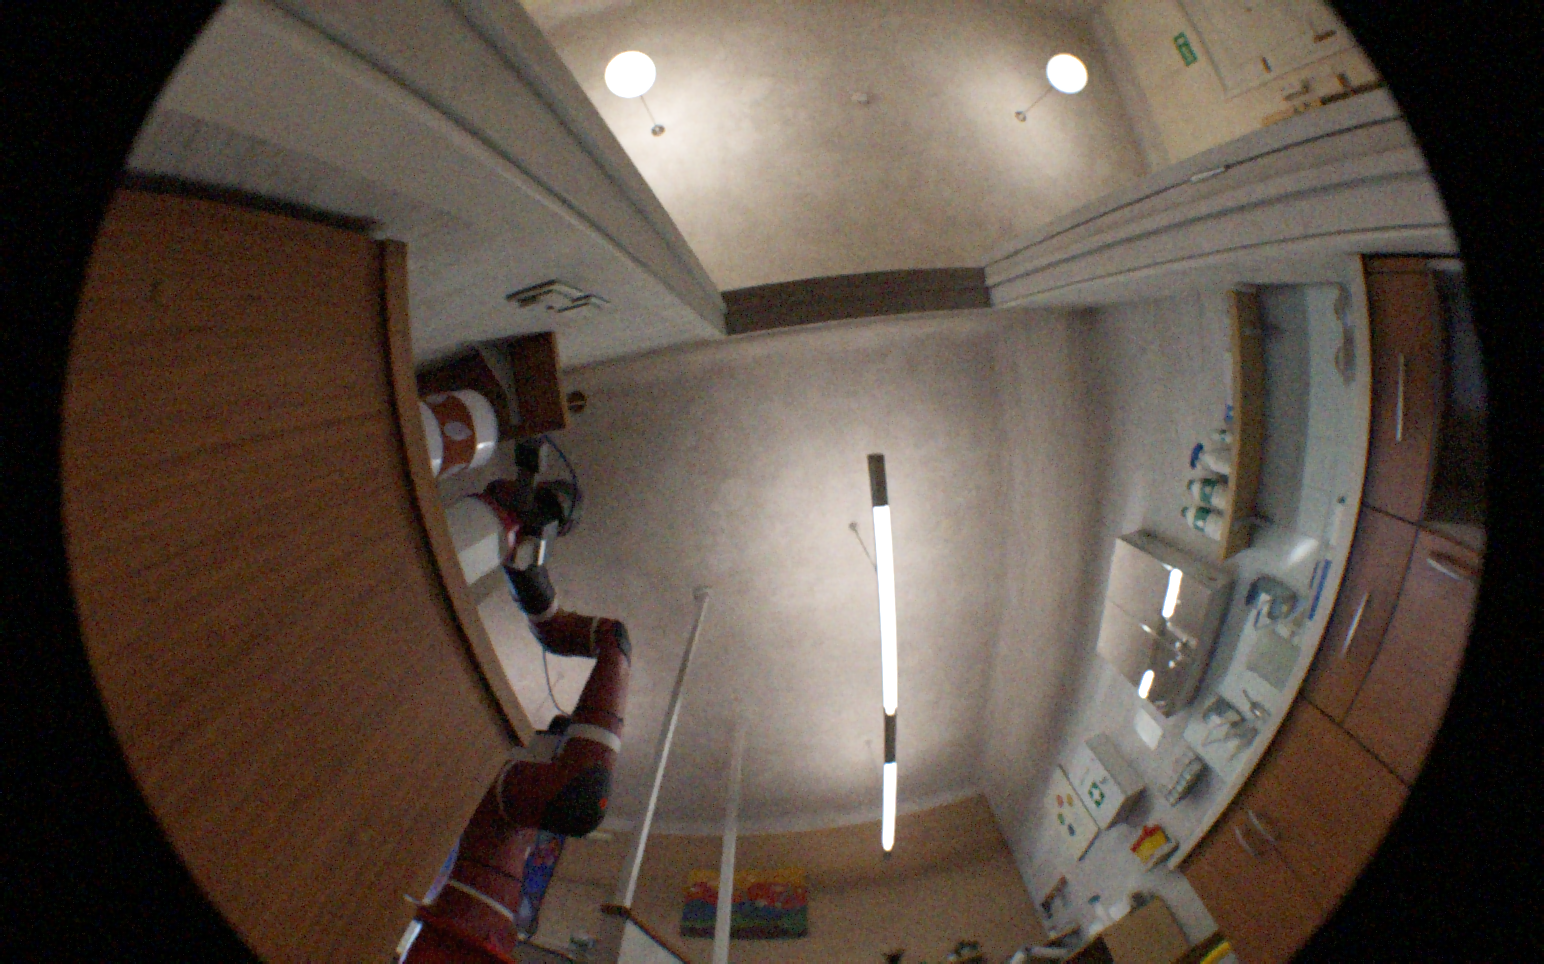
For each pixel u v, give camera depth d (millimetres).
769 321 1421
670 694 2980
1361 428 247
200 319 60
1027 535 2539
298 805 66
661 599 2805
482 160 163
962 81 2080
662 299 661
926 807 3202
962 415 2568
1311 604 456
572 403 853
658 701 2997
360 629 155
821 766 3164
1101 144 2126
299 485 130
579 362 1422
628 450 2599
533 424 793
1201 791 794
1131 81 1836
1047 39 1917
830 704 3005
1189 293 956
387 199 165
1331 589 309
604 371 2074
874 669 2939
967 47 2001
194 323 57
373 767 126
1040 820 2059
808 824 3273
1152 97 1726
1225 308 830
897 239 2350
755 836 3193
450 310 434
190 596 51
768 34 2017
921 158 2230
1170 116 1662
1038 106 2092
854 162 2245
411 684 181
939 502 2680
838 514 2689
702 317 947
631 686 2969
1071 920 1276
